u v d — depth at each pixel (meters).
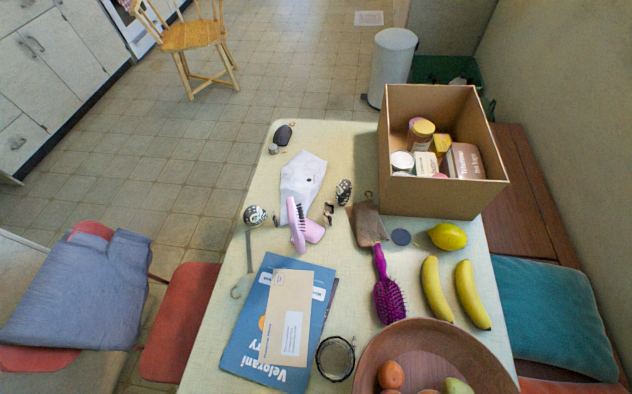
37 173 2.004
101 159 2.052
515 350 0.789
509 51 1.616
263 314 0.662
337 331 0.637
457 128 0.925
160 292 1.452
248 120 2.220
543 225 1.074
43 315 0.600
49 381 0.930
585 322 0.790
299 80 2.506
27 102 1.898
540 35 1.346
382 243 0.758
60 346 0.627
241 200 1.767
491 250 1.027
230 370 0.599
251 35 3.057
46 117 2.024
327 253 0.749
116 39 2.535
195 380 0.597
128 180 1.917
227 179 1.875
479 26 1.952
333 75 2.523
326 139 1.004
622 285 0.840
